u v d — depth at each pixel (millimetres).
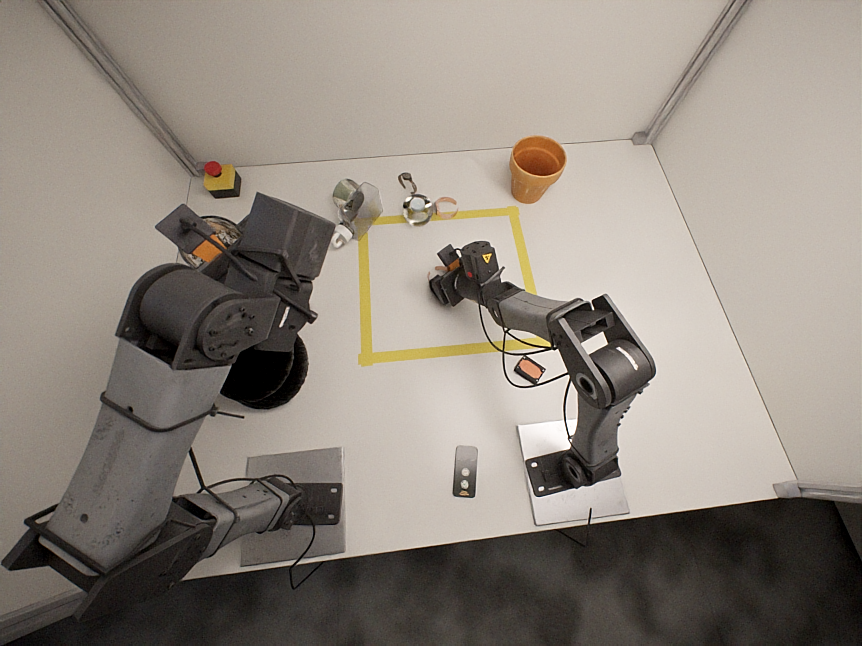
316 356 809
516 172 869
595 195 992
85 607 243
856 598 1408
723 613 1381
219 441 739
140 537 272
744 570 1434
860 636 1364
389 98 865
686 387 801
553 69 845
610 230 951
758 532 1484
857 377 616
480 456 740
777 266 733
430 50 774
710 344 840
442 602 1374
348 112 887
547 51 804
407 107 893
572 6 727
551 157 917
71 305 609
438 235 933
